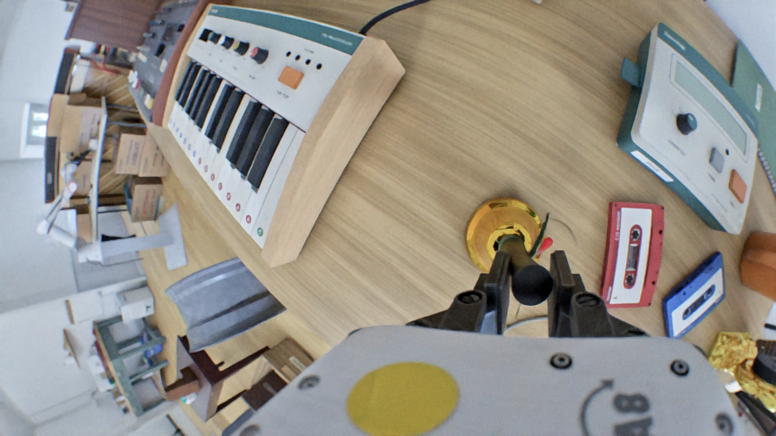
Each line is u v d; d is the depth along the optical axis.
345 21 0.246
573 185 0.195
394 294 0.259
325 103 0.189
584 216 0.194
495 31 0.198
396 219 0.250
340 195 0.267
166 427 2.982
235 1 0.311
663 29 0.100
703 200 0.117
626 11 0.141
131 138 1.190
